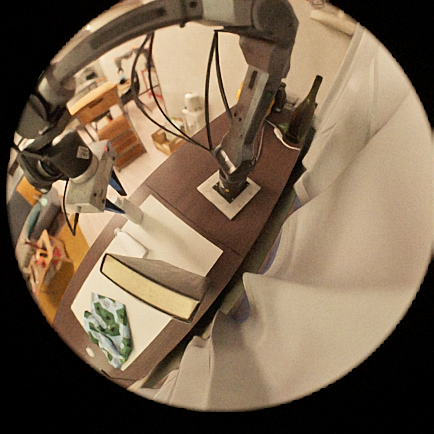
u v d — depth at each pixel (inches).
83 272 11.57
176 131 61.68
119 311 9.78
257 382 2.50
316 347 1.98
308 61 18.23
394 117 2.37
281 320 4.18
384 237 2.81
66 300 8.76
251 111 7.76
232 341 6.23
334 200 6.54
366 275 2.87
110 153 7.98
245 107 7.91
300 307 3.18
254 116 8.04
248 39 4.64
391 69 2.09
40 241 26.41
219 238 14.95
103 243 13.84
